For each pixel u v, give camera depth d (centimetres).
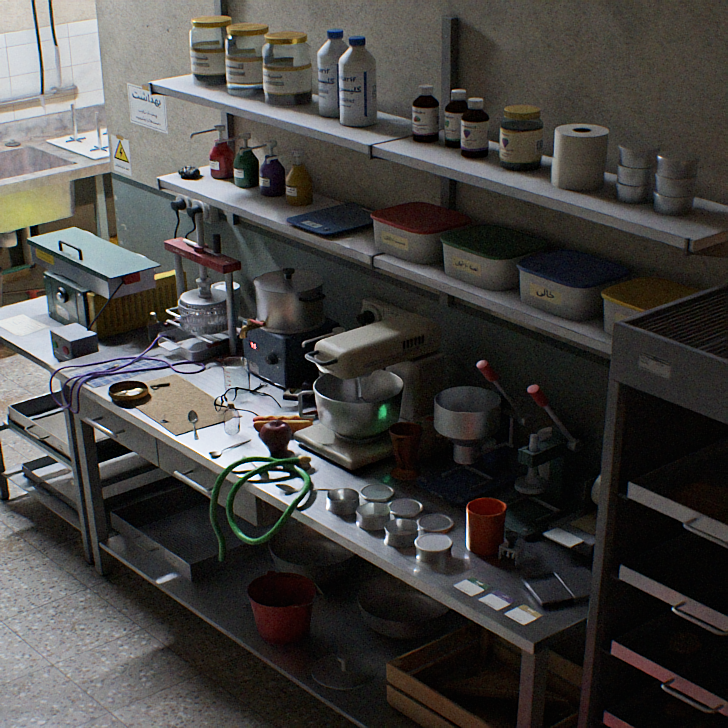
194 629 434.6
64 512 476.1
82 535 463.8
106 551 457.2
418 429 358.0
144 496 485.6
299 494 348.7
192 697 403.8
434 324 369.4
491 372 329.9
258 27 381.2
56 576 462.0
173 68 439.9
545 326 318.8
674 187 289.7
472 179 319.8
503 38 332.9
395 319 371.5
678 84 300.0
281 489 353.9
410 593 417.7
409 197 378.1
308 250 420.1
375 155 341.9
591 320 317.9
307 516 344.5
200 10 418.8
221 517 466.0
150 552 446.7
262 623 399.8
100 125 663.5
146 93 455.7
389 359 362.1
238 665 417.7
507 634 301.1
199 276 470.4
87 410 420.4
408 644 402.0
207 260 416.5
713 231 283.7
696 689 283.1
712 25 288.1
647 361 260.1
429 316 389.1
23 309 477.6
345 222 375.2
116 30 456.9
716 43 289.0
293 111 372.0
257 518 367.7
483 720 346.6
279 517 371.4
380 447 368.0
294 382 406.9
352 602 421.6
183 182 414.6
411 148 339.0
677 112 302.9
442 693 370.6
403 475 359.6
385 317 396.6
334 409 361.9
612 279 316.2
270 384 411.4
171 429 385.6
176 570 437.4
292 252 426.4
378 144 342.5
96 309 447.3
